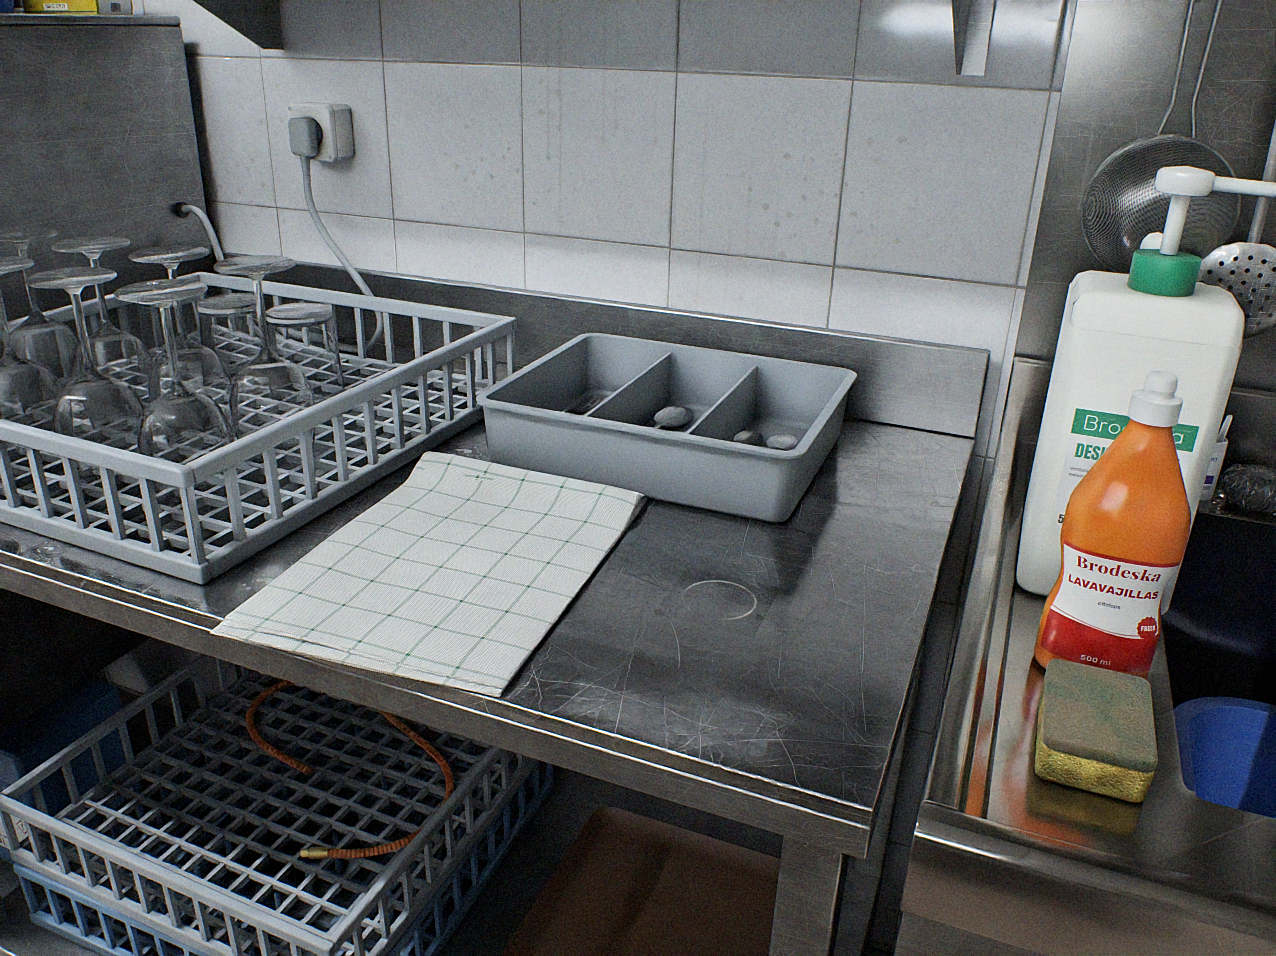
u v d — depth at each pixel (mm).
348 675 705
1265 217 913
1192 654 1019
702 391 1154
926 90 1024
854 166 1080
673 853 1345
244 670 1510
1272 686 998
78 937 1189
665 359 1134
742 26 1070
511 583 785
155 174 1317
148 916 1101
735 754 613
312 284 1390
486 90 1213
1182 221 700
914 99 1032
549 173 1222
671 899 1272
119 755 1552
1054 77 974
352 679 705
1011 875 527
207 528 850
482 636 713
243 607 739
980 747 617
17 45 1106
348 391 907
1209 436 712
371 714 1565
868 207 1091
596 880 1298
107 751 1527
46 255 1190
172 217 1357
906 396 1122
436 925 1200
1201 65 897
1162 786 601
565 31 1148
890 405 1134
